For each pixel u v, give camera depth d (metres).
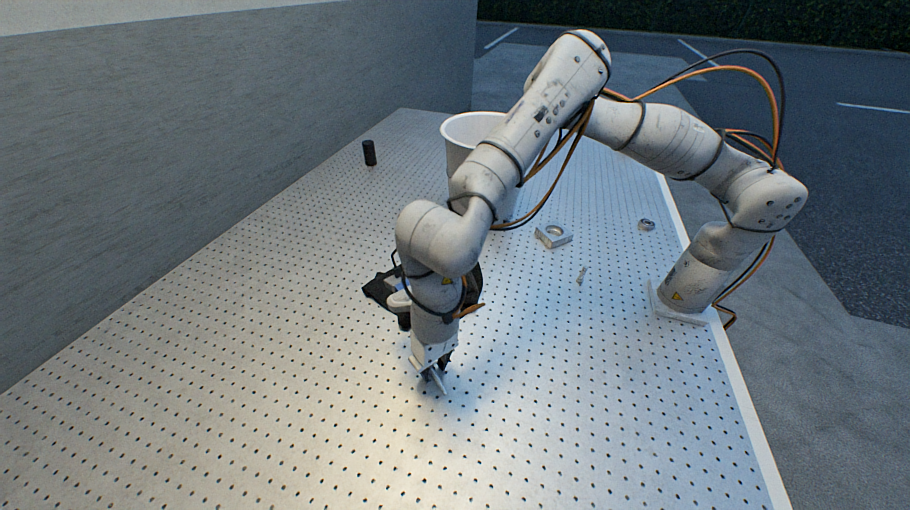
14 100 0.578
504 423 0.535
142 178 0.803
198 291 0.740
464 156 0.799
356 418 0.537
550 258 0.851
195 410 0.540
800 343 1.531
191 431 0.515
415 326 0.443
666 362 0.626
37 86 0.601
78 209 0.700
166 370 0.592
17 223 0.618
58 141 0.646
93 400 0.547
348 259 0.832
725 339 0.672
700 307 0.686
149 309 0.697
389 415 0.541
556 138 1.482
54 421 0.519
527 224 0.965
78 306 0.739
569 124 0.475
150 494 0.450
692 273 0.638
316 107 1.326
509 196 0.886
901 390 1.356
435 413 0.545
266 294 0.737
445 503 0.452
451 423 0.534
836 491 1.079
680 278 0.665
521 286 0.772
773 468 0.492
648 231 0.952
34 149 0.617
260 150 1.117
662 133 0.457
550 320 0.698
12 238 0.616
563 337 0.665
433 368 0.591
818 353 1.490
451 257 0.319
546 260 0.845
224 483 0.463
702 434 0.527
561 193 1.107
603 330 0.682
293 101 1.204
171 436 0.508
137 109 0.759
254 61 1.015
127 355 0.617
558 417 0.544
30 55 0.583
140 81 0.751
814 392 1.346
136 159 0.781
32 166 0.619
